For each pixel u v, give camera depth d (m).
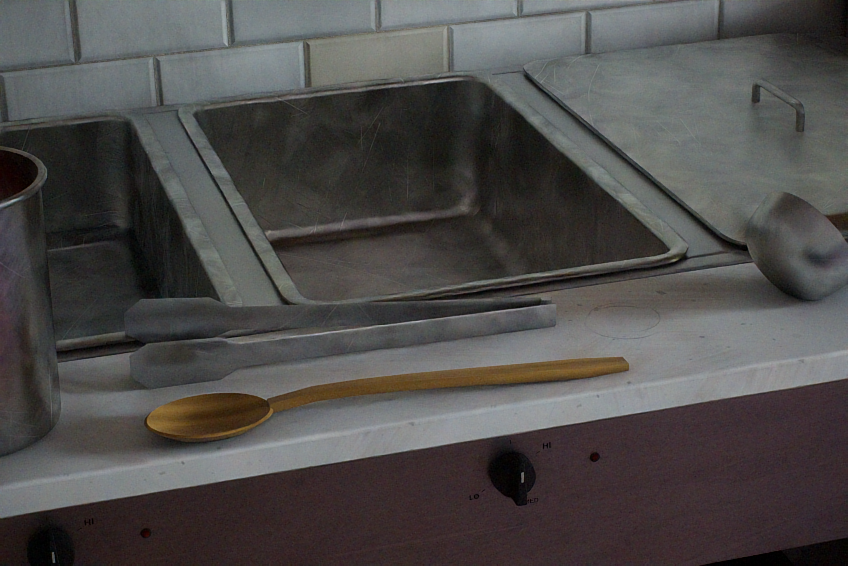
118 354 1.329
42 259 1.182
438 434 1.236
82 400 1.264
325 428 1.219
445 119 1.912
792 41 1.953
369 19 1.910
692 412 1.496
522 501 1.447
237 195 1.601
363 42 1.917
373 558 1.461
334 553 1.449
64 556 1.365
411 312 1.352
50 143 1.804
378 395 1.260
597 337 1.335
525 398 1.251
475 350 1.320
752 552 1.567
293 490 1.418
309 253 1.869
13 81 1.829
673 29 2.012
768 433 1.525
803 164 1.614
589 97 1.798
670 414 1.490
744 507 1.546
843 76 1.839
